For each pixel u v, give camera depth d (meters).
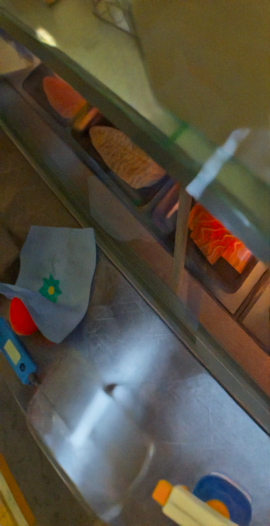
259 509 0.560
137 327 0.613
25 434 1.206
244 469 0.572
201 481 0.481
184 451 0.576
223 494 0.451
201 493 0.460
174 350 0.606
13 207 0.661
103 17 0.316
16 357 0.585
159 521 0.555
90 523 1.227
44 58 0.364
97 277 0.630
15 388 0.592
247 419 0.586
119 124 0.343
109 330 0.612
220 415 0.587
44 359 0.602
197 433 0.582
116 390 0.594
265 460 0.574
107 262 0.635
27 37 0.351
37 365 0.600
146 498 0.561
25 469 1.181
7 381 0.594
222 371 0.600
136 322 0.615
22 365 0.583
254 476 0.570
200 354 0.605
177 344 0.608
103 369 0.600
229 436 0.581
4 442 1.198
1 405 1.224
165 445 0.578
